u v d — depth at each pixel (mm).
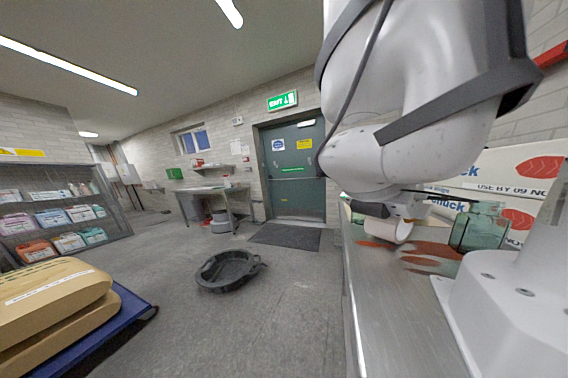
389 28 86
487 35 59
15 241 1567
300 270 1121
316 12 950
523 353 68
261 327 721
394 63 91
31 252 1468
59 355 569
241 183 2239
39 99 1659
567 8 384
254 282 1028
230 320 767
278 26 1024
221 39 1091
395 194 168
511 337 71
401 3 84
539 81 60
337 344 629
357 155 122
